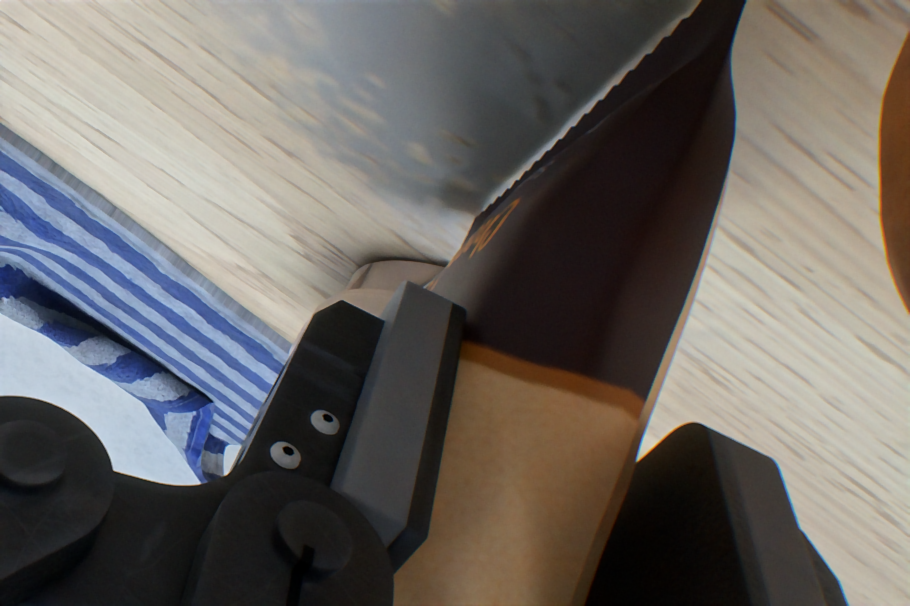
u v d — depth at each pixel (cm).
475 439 7.6
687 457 7.5
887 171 5.4
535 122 12.5
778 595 5.9
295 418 6.6
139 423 52.4
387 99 14.0
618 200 8.0
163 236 26.3
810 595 6.0
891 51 8.7
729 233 12.4
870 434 14.9
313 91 15.0
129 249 28.1
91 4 16.5
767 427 16.6
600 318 7.7
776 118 10.2
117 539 5.2
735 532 6.4
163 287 29.9
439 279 10.1
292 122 16.3
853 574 20.5
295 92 15.4
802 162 10.6
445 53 12.3
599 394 7.6
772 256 12.3
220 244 24.2
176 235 25.6
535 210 8.3
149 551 5.2
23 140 25.4
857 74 9.2
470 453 7.6
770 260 12.4
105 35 17.3
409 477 5.9
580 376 7.6
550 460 7.4
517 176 14.0
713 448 7.2
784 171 10.9
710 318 14.5
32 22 18.5
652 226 7.8
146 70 17.6
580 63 11.1
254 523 5.0
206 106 17.6
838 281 12.1
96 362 40.4
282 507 5.2
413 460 6.0
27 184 28.0
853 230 11.1
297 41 13.9
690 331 15.2
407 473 5.9
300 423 6.6
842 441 15.6
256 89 16.0
